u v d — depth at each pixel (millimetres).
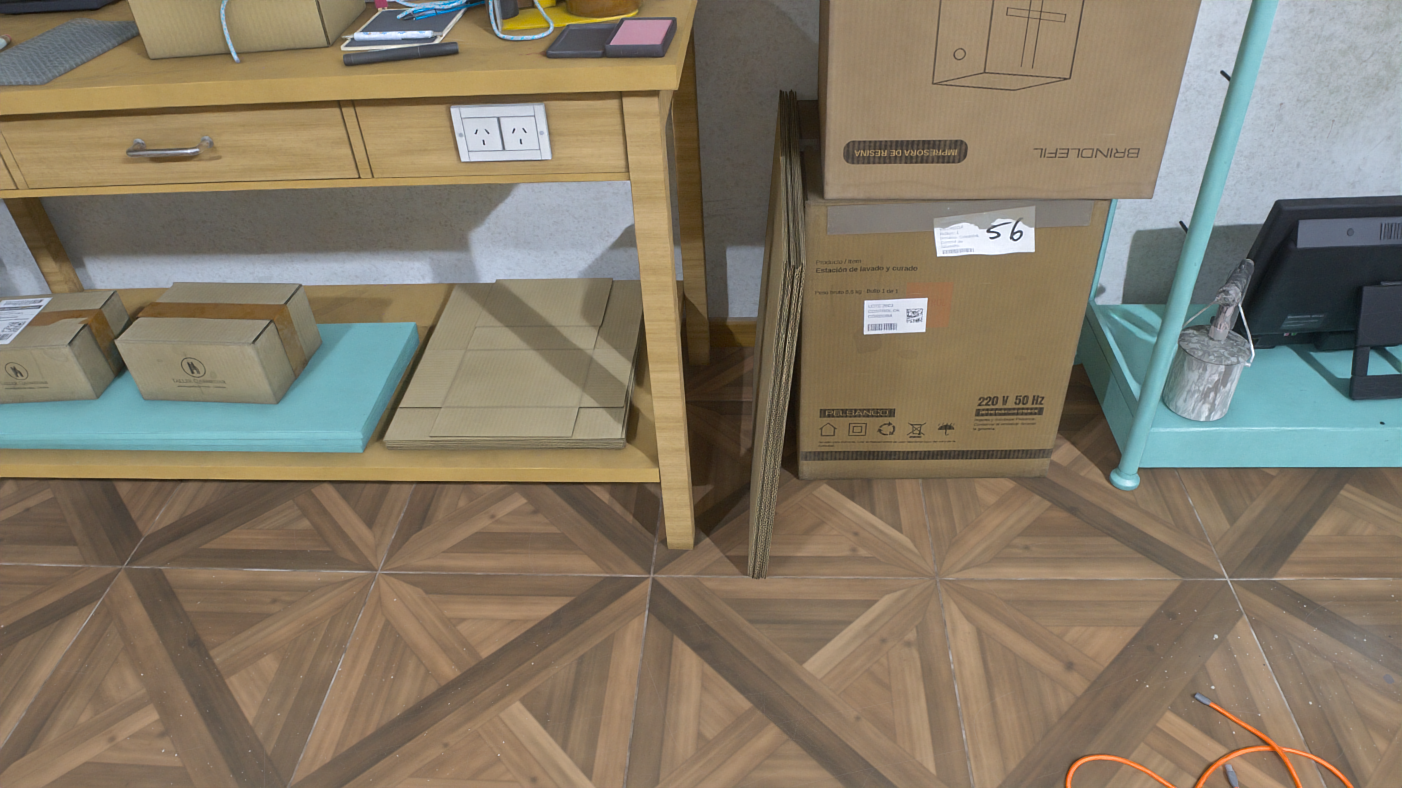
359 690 1444
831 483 1762
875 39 1268
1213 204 1366
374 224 1989
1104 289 1995
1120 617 1490
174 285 1715
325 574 1635
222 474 1593
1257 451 1659
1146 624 1477
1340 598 1496
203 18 1189
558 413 1607
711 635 1500
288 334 1653
